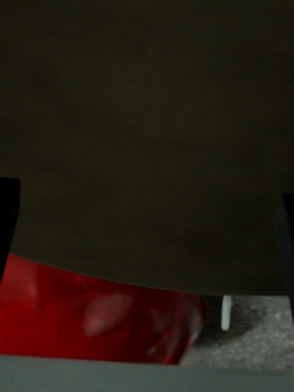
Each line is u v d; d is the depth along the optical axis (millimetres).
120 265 204
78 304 381
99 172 172
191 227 186
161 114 154
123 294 387
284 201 95
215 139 159
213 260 197
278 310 432
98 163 169
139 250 197
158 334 398
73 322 381
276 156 161
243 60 140
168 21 135
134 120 157
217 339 469
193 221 184
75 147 166
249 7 130
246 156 162
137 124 157
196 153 163
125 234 191
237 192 172
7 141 166
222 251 193
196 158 164
